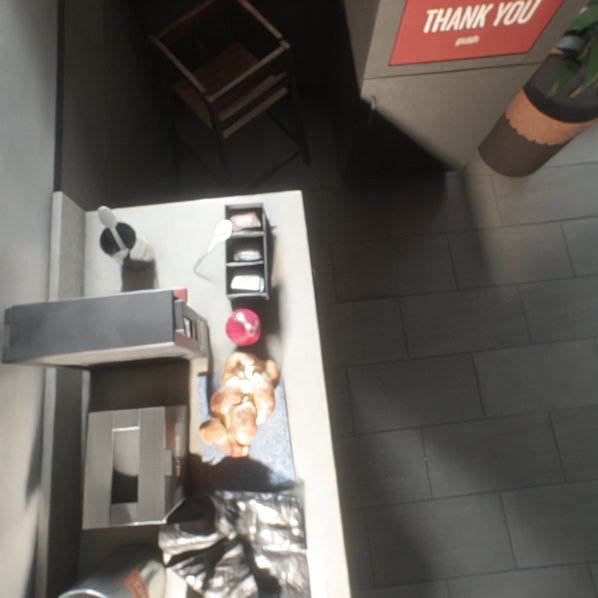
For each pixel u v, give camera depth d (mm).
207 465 802
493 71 1274
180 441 757
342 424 1702
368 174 1825
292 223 931
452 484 1649
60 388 760
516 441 1690
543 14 1095
